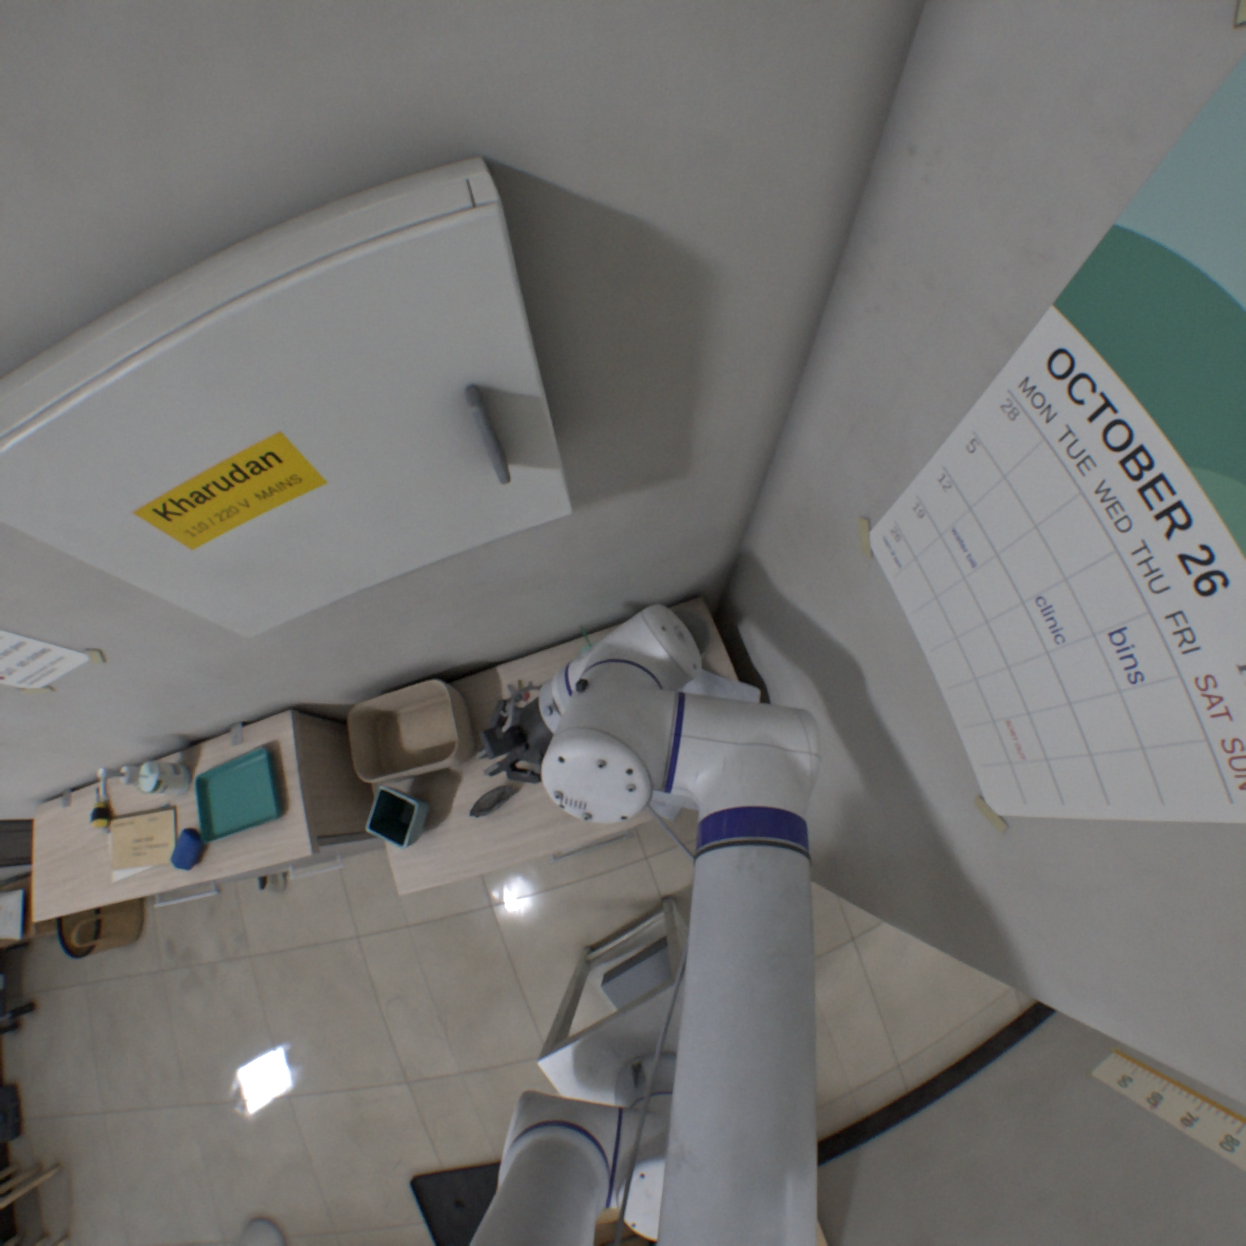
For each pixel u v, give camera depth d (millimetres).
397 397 208
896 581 405
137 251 127
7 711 324
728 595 955
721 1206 146
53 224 98
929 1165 824
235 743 638
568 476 463
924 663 399
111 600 297
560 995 1291
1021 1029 1143
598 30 131
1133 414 153
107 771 455
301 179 143
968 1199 675
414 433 235
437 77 129
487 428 231
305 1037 1144
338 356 171
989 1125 856
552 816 769
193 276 141
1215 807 148
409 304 166
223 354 140
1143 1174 511
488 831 754
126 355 120
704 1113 188
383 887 1388
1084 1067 857
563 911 1399
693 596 939
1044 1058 975
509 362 219
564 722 390
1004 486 251
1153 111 88
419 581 525
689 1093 203
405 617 587
